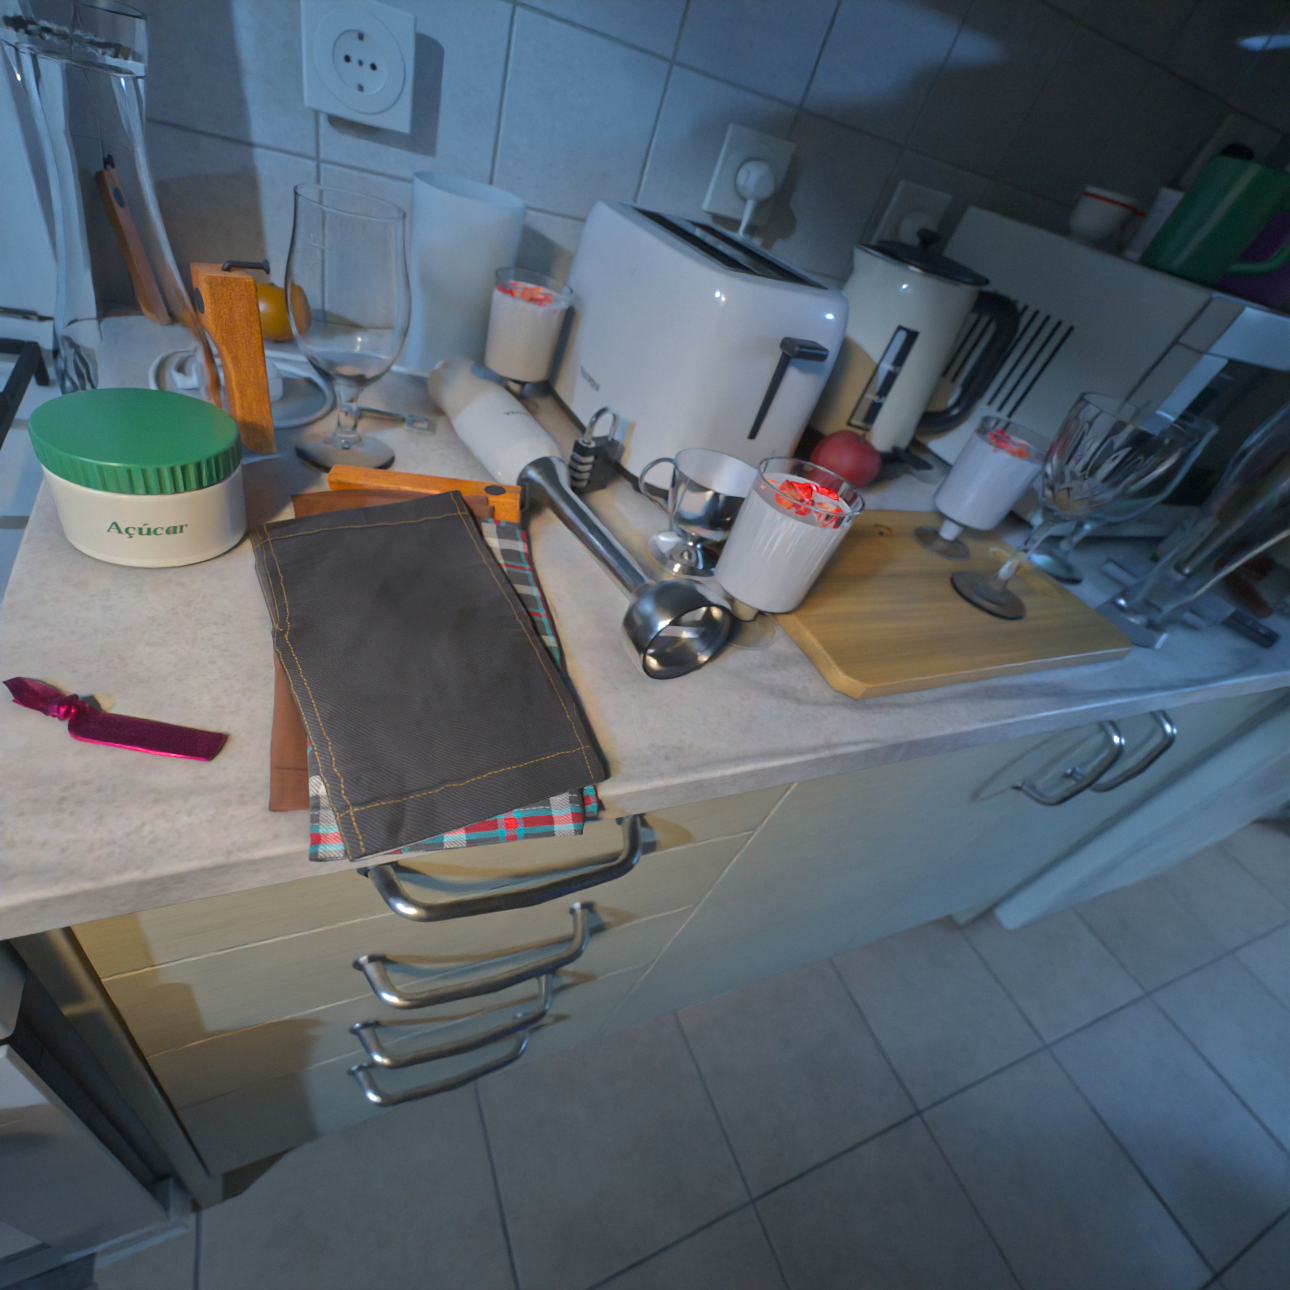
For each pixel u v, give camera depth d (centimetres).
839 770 43.4
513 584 43.7
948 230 87.0
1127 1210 109.7
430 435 57.8
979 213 78.9
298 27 53.5
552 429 64.9
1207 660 64.7
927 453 89.7
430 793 30.3
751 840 58.6
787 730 41.6
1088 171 88.3
